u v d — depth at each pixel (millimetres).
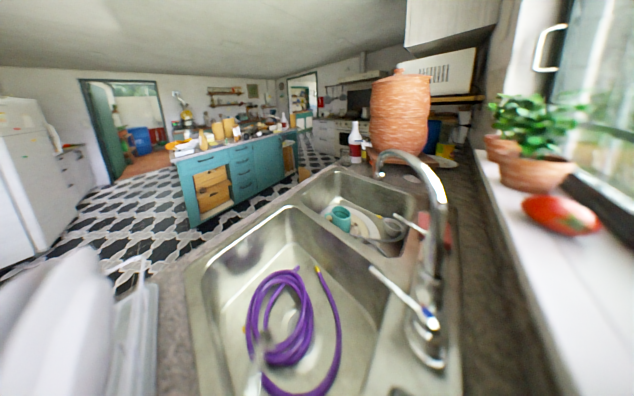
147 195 2317
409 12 853
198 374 235
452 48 997
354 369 318
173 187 2496
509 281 278
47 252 1451
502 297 295
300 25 1631
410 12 850
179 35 1634
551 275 175
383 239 564
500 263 321
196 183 1590
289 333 370
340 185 852
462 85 794
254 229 505
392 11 1502
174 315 308
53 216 1532
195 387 226
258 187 2005
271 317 406
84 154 2527
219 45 1979
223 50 2168
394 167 849
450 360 230
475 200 553
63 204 1693
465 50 767
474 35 780
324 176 808
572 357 122
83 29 1381
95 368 163
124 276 1178
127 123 4671
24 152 1379
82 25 1321
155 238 1511
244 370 328
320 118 3305
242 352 352
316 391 291
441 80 850
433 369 219
